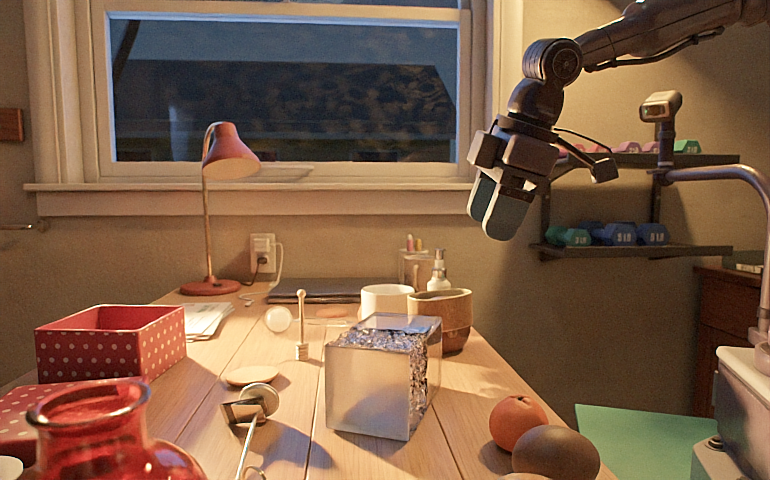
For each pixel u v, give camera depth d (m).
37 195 1.289
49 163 1.283
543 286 1.472
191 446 0.474
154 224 1.341
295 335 0.858
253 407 0.506
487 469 0.436
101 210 1.310
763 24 1.450
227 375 0.643
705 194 1.492
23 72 1.265
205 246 1.361
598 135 1.437
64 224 1.317
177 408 0.559
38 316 1.337
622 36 0.481
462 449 0.471
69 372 0.607
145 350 0.618
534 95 0.483
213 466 0.439
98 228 1.327
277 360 0.727
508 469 0.436
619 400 1.540
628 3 1.402
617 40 0.482
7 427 0.452
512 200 0.503
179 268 1.361
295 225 1.380
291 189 1.334
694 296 1.526
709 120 1.466
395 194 1.384
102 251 1.335
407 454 0.462
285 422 0.527
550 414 0.546
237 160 1.151
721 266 1.459
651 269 1.501
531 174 0.487
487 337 1.472
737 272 1.370
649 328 1.523
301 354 0.725
